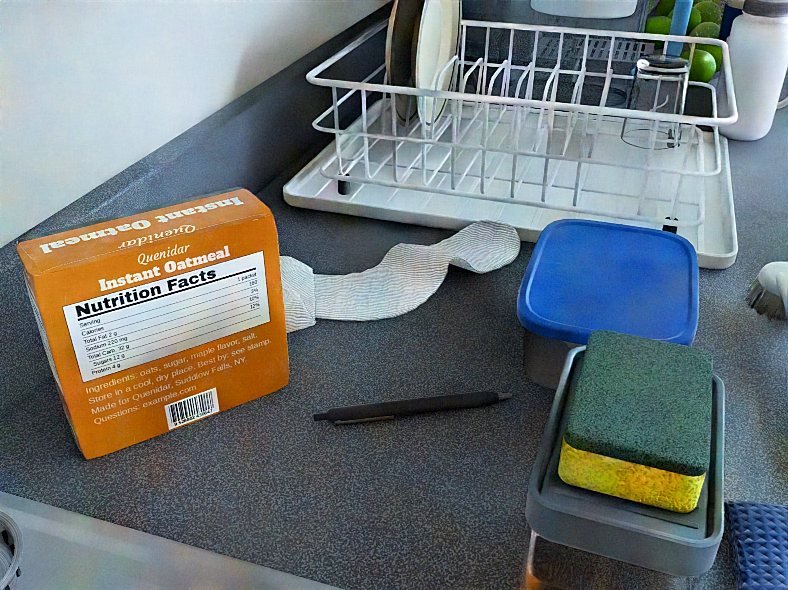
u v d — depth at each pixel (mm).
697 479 347
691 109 1083
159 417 511
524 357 594
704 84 900
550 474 381
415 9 902
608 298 554
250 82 833
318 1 964
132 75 640
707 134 952
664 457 346
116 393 485
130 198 630
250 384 541
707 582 421
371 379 570
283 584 415
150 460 499
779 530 436
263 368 541
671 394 383
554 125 1003
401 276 688
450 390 560
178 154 687
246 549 440
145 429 510
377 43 1132
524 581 422
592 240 628
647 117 665
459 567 429
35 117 545
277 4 862
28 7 522
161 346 486
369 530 451
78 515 456
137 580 419
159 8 660
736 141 979
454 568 429
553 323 523
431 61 899
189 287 478
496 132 983
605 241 627
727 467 495
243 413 538
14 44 516
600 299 552
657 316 534
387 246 744
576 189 726
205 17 729
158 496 473
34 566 427
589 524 353
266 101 829
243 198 508
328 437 518
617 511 361
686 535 349
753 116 956
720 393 426
